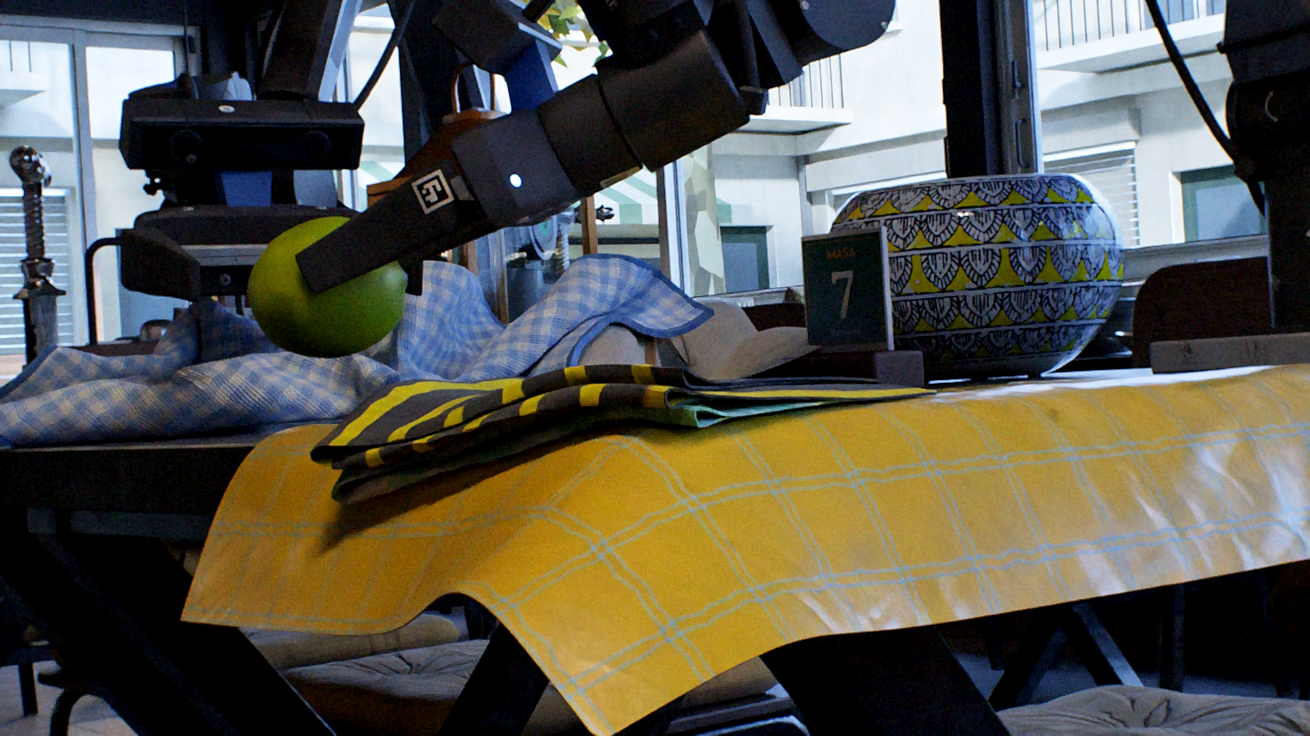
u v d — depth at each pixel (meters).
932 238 1.241
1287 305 1.080
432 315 1.088
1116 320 3.133
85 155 8.201
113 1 8.233
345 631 0.661
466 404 0.654
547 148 0.874
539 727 1.709
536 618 0.535
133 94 1.085
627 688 0.521
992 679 4.643
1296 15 1.054
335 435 0.683
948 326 1.250
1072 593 0.649
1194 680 4.458
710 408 0.619
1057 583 0.647
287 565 0.717
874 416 0.652
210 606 0.755
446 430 0.654
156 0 8.350
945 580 0.618
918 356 1.057
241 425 1.017
